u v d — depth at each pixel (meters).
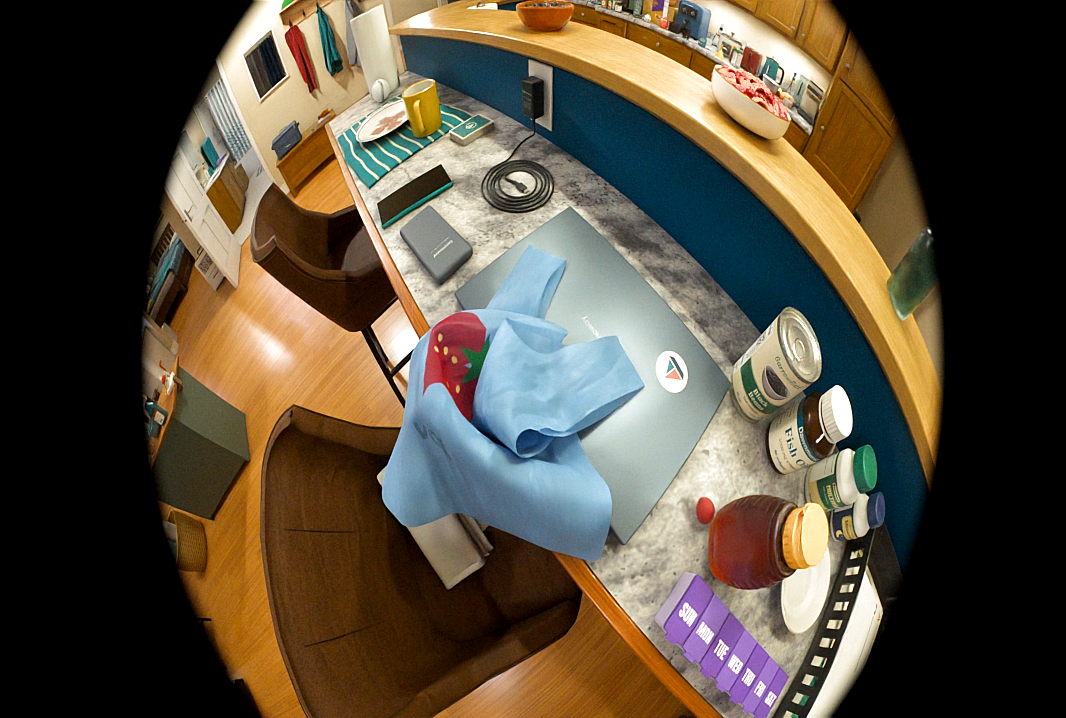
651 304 0.345
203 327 1.694
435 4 4.252
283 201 0.619
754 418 0.293
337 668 0.220
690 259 0.402
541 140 0.525
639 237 0.416
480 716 0.835
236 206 2.195
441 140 0.544
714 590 0.233
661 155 0.353
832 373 0.257
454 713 0.832
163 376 0.528
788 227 0.222
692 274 0.391
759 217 0.275
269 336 1.594
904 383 0.128
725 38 1.473
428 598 0.483
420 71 0.759
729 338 0.350
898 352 0.138
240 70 1.015
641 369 0.312
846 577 0.181
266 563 0.206
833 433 0.183
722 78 0.234
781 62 1.327
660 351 0.320
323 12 1.401
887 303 0.164
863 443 0.226
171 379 0.589
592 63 0.310
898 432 0.159
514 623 0.477
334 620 0.267
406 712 0.236
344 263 0.833
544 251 0.377
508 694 0.890
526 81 0.423
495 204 0.440
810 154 1.292
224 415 1.082
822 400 0.203
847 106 0.796
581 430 0.288
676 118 0.270
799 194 0.215
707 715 0.172
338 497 0.378
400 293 0.380
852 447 0.248
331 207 2.129
